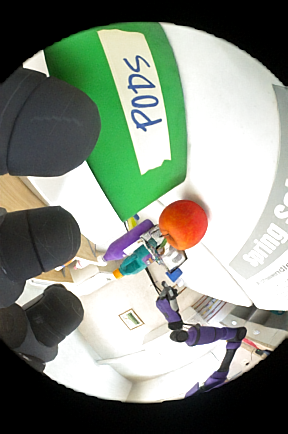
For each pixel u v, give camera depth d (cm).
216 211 10.4
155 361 48.9
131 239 33.9
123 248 33.1
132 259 49.5
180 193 14.6
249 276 8.2
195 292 109.3
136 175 7.5
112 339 78.6
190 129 7.2
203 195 11.0
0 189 13.6
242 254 8.7
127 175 7.1
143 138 5.9
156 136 6.3
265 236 5.3
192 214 10.0
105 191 6.8
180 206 10.8
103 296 120.3
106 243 111.7
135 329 89.4
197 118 5.8
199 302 99.9
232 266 11.2
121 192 7.6
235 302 13.2
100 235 8.2
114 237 113.3
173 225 10.3
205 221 10.3
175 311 39.0
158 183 9.2
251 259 7.5
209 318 81.4
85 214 6.4
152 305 108.9
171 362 43.6
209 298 99.4
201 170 9.2
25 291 58.0
